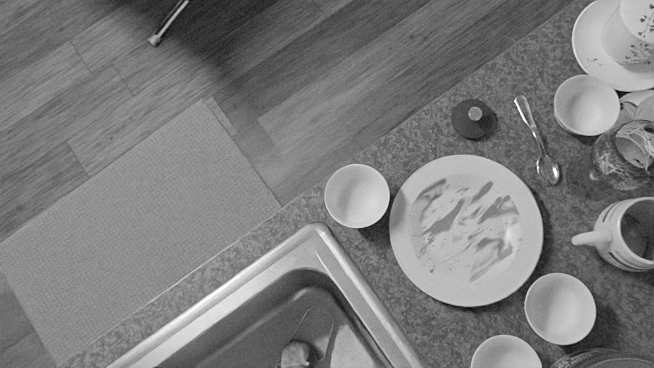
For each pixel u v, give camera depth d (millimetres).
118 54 1850
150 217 1712
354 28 1824
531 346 723
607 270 739
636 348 715
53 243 1709
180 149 1756
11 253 1707
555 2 1806
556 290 727
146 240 1696
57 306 1664
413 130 798
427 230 758
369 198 772
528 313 693
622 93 794
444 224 759
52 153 1782
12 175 1773
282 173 1725
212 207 1708
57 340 1639
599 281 737
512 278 728
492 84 808
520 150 783
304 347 854
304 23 1838
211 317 751
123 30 1870
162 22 1832
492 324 732
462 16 1813
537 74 808
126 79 1828
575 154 777
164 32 1834
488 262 744
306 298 912
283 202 1704
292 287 864
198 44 1842
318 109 1767
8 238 1719
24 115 1818
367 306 743
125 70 1835
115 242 1700
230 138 1753
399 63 1787
